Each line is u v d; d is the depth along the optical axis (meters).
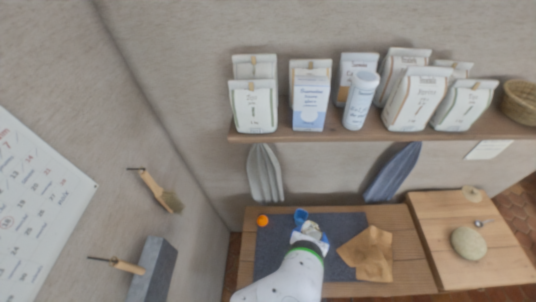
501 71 0.558
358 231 1.001
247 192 1.227
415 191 1.165
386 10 0.467
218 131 0.835
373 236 0.927
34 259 0.332
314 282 0.377
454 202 1.053
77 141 0.441
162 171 0.810
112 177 0.548
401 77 0.440
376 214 1.054
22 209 0.319
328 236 0.998
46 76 0.367
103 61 0.511
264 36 0.538
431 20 0.473
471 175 1.018
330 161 0.961
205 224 1.256
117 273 0.540
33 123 0.345
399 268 0.871
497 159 0.900
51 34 0.371
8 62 0.300
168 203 0.759
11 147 0.306
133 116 0.640
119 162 0.577
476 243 0.839
